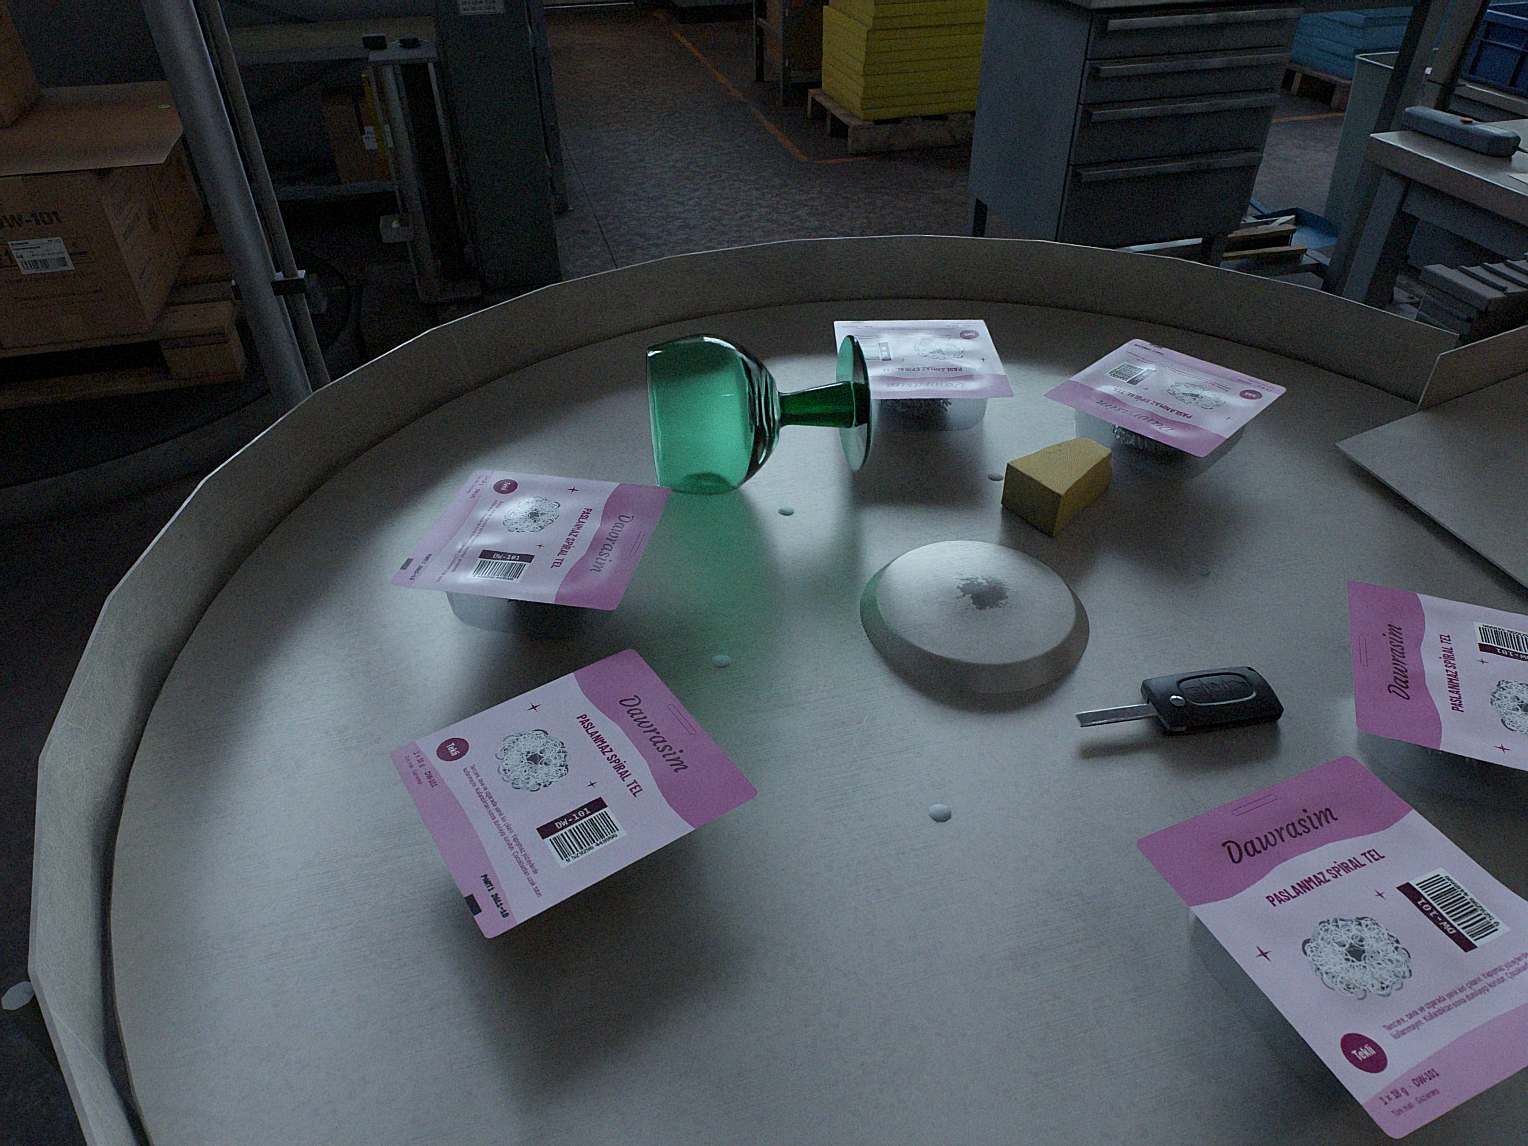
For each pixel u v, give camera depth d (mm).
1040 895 484
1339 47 4533
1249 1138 398
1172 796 530
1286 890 439
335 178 3425
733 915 477
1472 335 847
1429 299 871
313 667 611
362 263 3234
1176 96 2349
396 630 636
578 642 626
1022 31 2474
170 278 2530
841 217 3529
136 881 494
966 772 543
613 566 619
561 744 523
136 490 2214
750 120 4499
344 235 3429
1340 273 2756
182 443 2250
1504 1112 405
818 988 448
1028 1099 410
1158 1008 440
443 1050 428
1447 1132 399
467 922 475
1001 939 466
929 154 4089
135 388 2401
